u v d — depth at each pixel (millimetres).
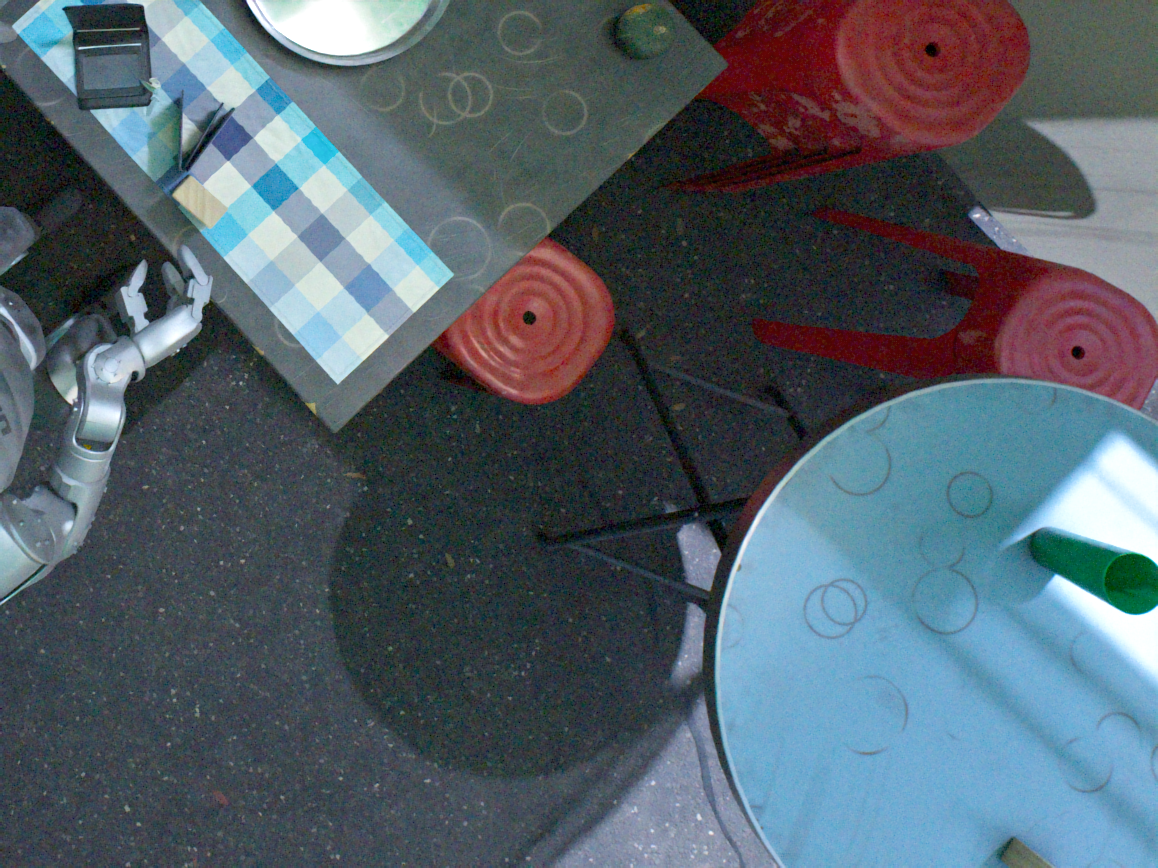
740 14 1820
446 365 1783
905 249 1791
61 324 1443
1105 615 1034
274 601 1758
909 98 1176
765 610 1036
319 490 1770
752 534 1041
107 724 1747
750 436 1772
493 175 1067
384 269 1060
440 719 1744
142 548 1765
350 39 1073
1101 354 1338
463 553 1762
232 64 1075
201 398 1782
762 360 1780
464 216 1064
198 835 1734
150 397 1782
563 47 1075
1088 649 1032
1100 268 1639
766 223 1796
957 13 1180
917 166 1800
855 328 1783
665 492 1766
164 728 1746
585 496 1767
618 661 1749
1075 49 1349
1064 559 994
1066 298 1342
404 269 1060
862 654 1033
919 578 1037
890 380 1777
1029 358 1338
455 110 1071
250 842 1733
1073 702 1029
